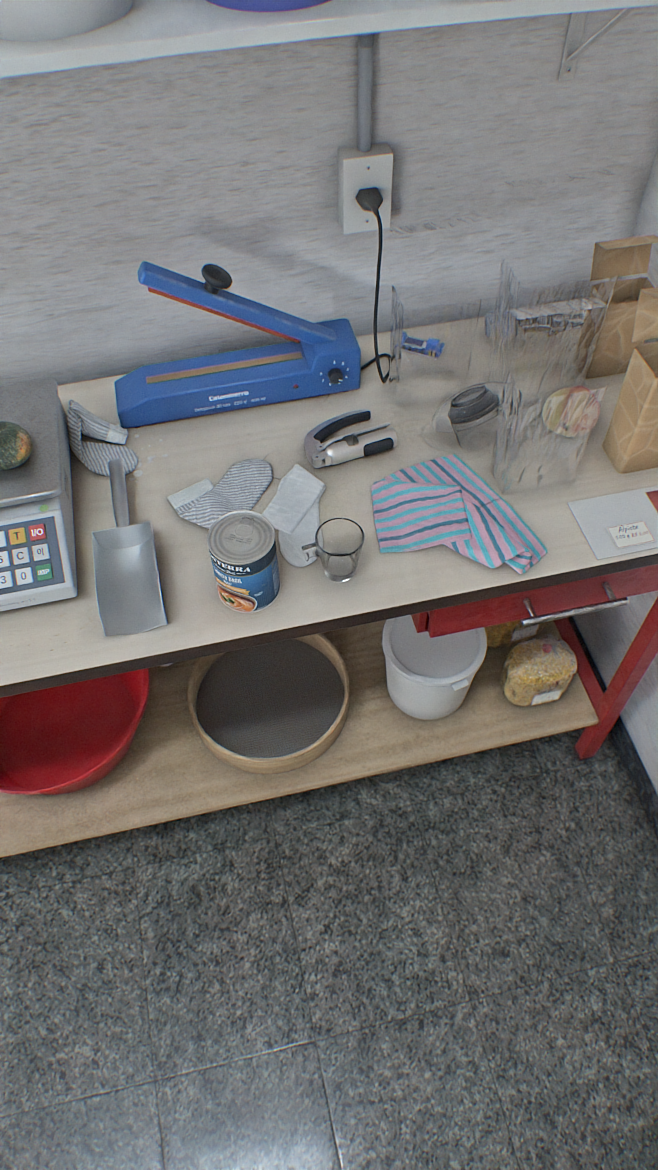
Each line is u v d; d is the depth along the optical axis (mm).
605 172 1311
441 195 1282
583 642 1965
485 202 1309
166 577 1142
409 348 1410
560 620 1857
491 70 1140
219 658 1815
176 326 1368
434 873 1727
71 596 1106
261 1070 1518
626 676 1547
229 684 1777
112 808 1618
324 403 1343
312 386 1324
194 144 1134
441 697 1618
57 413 1179
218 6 849
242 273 1316
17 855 1765
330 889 1712
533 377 1371
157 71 1047
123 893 1715
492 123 1204
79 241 1210
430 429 1303
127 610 1108
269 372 1298
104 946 1653
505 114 1197
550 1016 1561
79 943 1657
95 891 1718
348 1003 1583
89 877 1735
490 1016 1564
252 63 1065
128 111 1079
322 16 827
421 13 836
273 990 1600
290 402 1346
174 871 1740
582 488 1224
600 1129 1449
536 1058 1520
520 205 1327
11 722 1728
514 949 1634
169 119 1099
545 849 1751
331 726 1710
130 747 1694
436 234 1337
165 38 803
